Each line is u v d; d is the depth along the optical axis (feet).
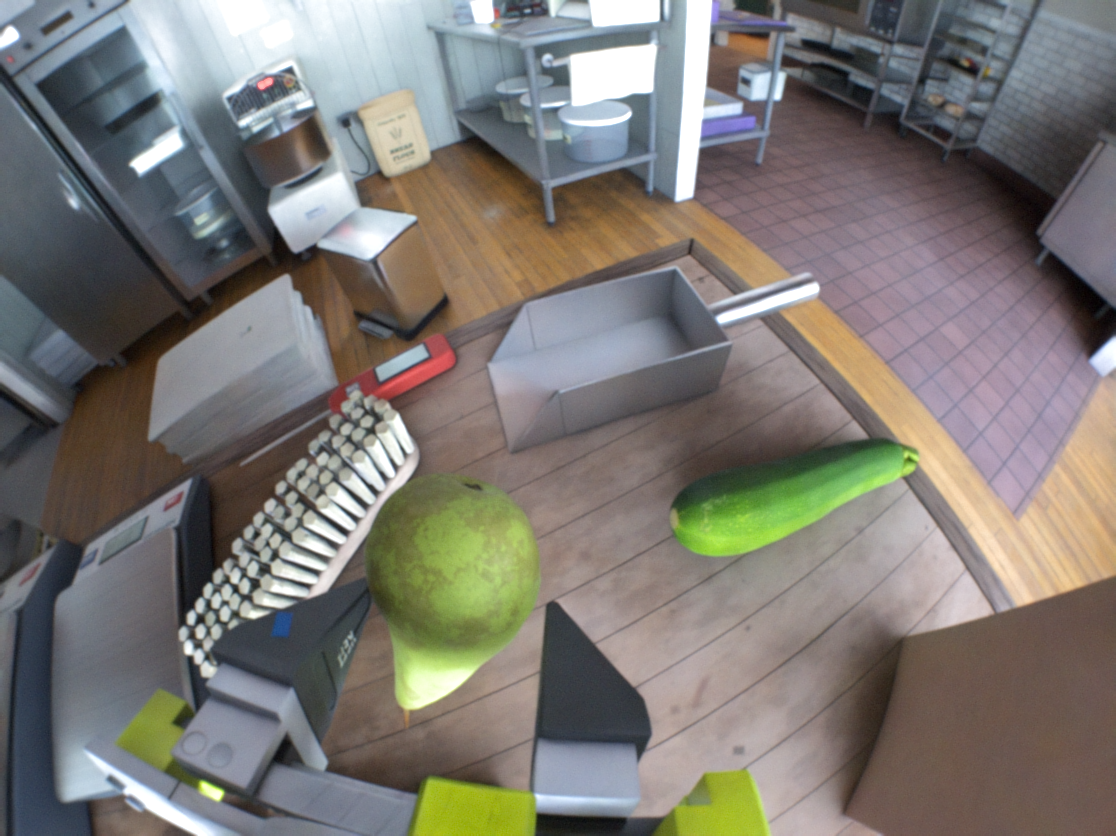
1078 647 0.279
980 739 0.369
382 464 0.904
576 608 0.835
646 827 0.254
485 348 1.211
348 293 5.316
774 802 0.591
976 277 5.302
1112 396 3.810
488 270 6.036
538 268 5.935
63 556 0.875
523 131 6.968
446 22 6.029
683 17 4.045
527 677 0.774
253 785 0.205
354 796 0.225
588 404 0.952
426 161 8.367
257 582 0.744
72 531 4.515
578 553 0.892
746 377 1.075
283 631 0.318
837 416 0.988
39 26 2.050
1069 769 0.218
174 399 3.753
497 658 0.797
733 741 0.666
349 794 0.225
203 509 0.974
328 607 0.378
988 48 4.988
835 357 4.674
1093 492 3.212
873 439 0.833
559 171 5.905
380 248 4.339
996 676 0.400
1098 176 3.537
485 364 1.180
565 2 4.467
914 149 7.997
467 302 5.716
